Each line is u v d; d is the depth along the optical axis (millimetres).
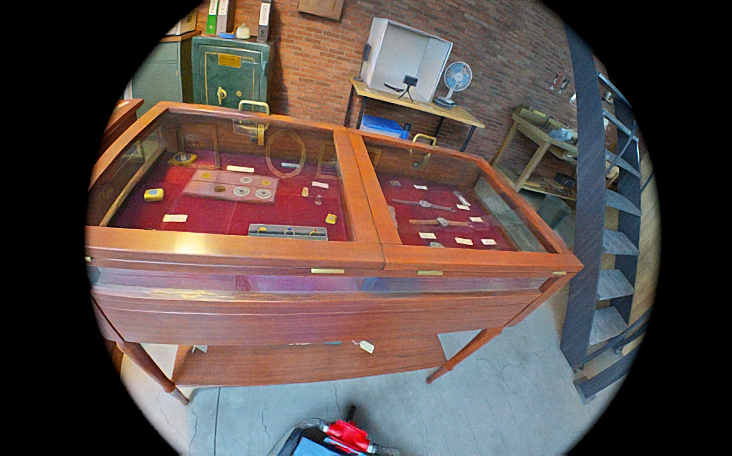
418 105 1976
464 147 2361
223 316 430
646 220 1539
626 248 1469
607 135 3397
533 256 541
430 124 2848
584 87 1417
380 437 945
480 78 2562
